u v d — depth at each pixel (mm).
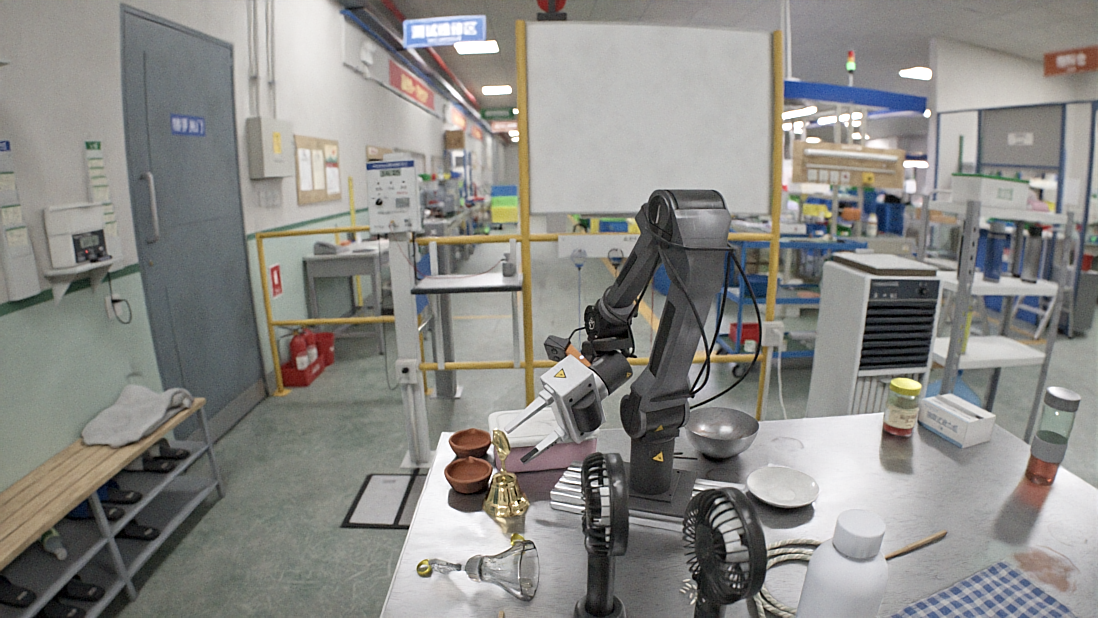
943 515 727
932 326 1706
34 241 1429
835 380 1877
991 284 1695
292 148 3343
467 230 10301
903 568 630
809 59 7598
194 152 2390
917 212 5872
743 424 1001
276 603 1554
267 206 3222
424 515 816
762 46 2016
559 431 880
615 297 813
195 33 2273
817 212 4488
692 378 3417
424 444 2426
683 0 5282
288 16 3296
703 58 2034
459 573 688
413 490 2222
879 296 1674
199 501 1941
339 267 3819
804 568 659
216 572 1667
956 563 620
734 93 2074
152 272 2114
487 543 750
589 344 919
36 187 1419
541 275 6982
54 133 1473
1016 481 783
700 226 620
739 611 598
